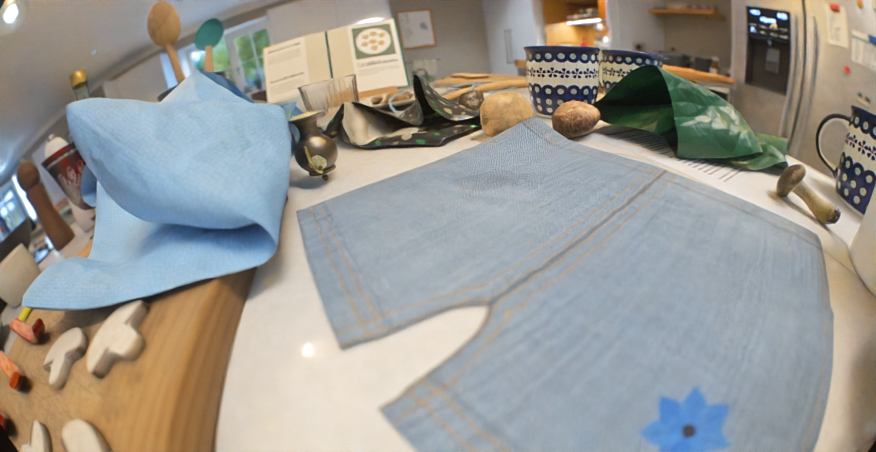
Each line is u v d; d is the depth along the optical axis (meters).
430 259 0.118
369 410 0.066
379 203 0.166
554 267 0.104
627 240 0.110
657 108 0.198
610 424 0.050
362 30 0.650
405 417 0.061
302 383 0.074
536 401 0.061
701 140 0.164
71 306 0.053
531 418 0.057
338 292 0.106
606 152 0.198
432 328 0.091
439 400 0.065
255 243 0.111
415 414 0.062
